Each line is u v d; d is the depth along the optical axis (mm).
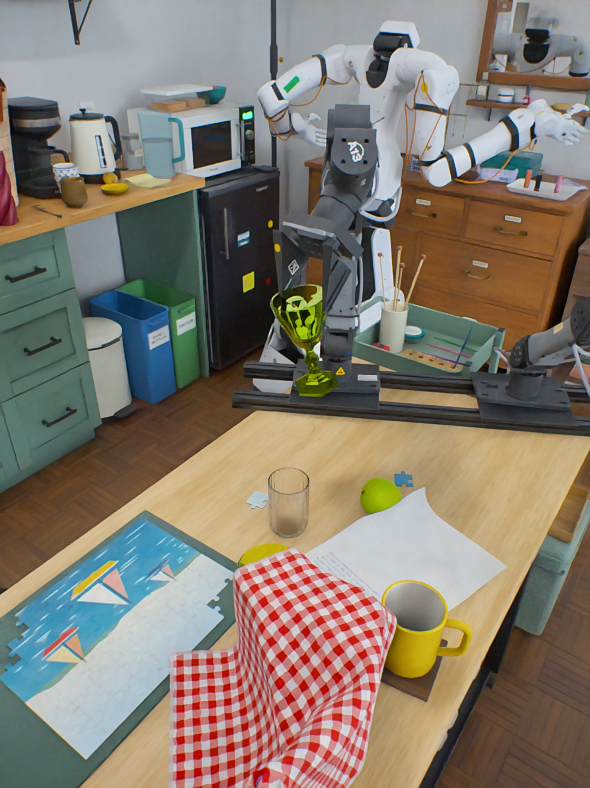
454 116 2804
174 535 993
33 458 2156
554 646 1683
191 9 2707
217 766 697
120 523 1021
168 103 2435
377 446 1209
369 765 703
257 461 1163
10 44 2134
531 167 2510
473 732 1481
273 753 666
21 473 2214
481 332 1645
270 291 2982
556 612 1778
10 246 1828
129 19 2476
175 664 797
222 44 2918
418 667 769
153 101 2476
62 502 2133
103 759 700
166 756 708
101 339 2364
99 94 2475
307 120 2660
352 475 1133
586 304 940
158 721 742
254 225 2715
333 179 828
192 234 2499
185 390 2757
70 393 2206
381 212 917
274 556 759
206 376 2850
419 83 1917
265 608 702
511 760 1428
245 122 2634
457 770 1407
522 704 1542
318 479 1122
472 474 1141
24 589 904
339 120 852
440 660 807
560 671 1621
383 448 1203
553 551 1505
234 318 2817
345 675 645
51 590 895
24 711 745
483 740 1466
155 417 2575
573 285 2433
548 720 1509
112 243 2770
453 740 1420
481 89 2623
